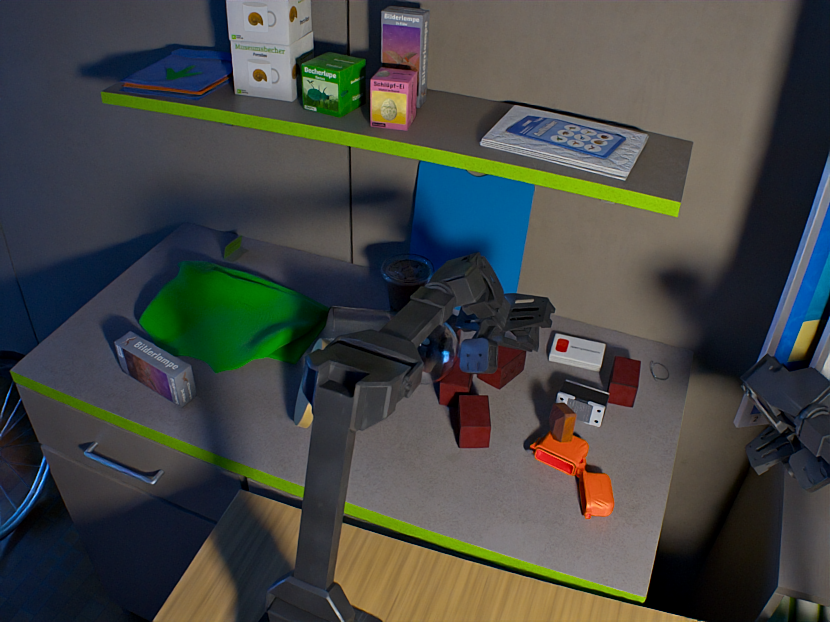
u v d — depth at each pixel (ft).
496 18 4.122
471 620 3.247
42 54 5.495
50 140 5.998
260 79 4.272
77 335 4.744
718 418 5.087
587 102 4.209
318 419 2.477
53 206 6.455
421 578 3.417
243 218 5.672
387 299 5.181
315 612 2.671
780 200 4.084
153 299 4.797
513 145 3.805
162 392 4.309
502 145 3.845
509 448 4.135
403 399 4.414
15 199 6.619
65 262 6.838
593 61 4.060
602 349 4.746
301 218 5.464
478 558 3.665
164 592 5.420
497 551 3.590
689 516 5.705
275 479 3.925
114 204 6.129
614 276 4.782
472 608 3.297
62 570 6.562
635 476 3.992
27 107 5.885
